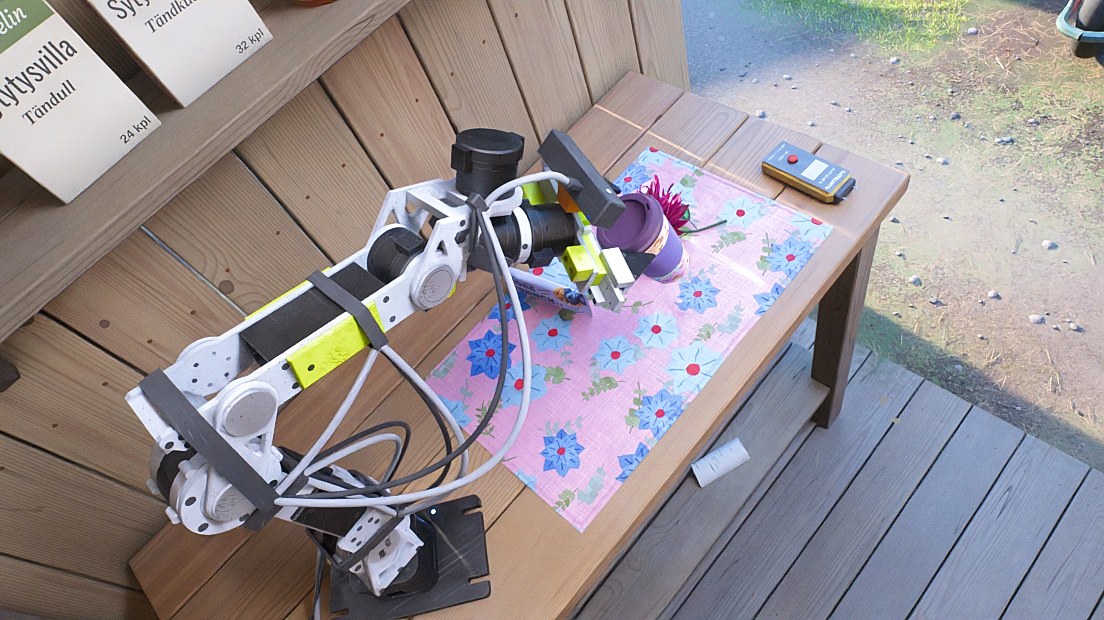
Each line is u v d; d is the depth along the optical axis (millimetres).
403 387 1029
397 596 838
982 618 1386
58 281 569
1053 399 1574
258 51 663
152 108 658
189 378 544
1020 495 1486
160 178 590
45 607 936
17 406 781
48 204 615
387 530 721
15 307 555
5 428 783
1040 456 1517
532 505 877
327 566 907
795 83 2322
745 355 911
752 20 2552
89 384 830
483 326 1050
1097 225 1770
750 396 1550
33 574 898
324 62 645
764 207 1031
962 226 1871
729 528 1608
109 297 797
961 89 2124
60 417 824
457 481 571
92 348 812
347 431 1013
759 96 2335
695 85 2445
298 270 970
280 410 1072
